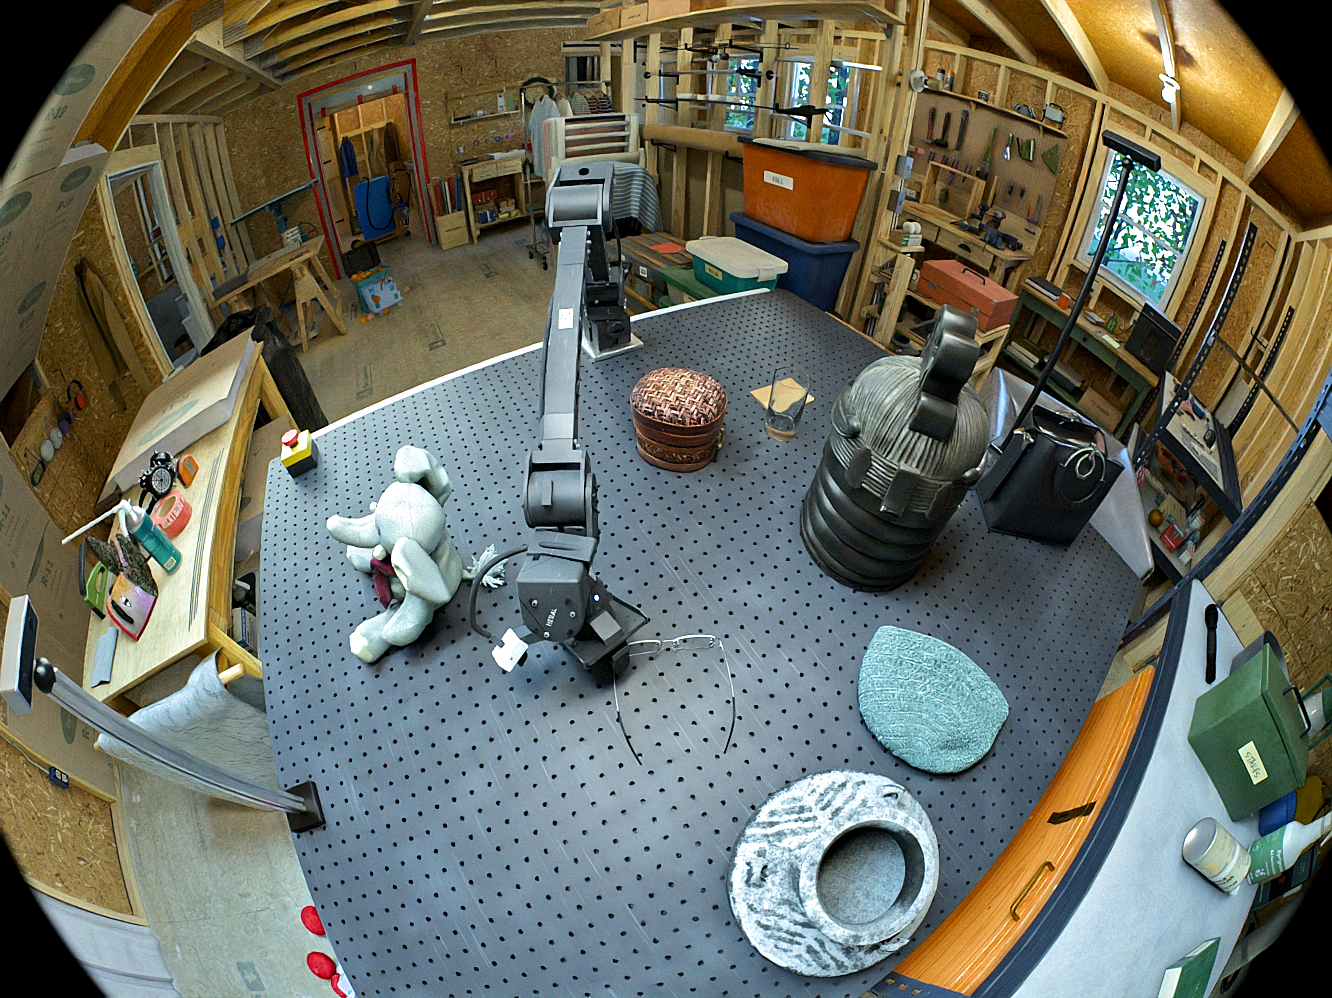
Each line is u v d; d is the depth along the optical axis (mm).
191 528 714
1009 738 479
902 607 623
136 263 1932
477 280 3443
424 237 4597
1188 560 1103
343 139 4315
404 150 5206
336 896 317
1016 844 531
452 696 521
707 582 648
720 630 600
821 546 652
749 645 586
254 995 390
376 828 391
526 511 441
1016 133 1937
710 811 447
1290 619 470
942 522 537
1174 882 167
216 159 1823
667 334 1098
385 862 365
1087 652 552
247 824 857
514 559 660
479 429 849
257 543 1206
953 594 637
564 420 467
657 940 353
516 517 712
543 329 2808
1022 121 1831
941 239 2554
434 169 3685
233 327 1480
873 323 2296
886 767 473
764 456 820
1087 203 1797
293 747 433
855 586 635
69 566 812
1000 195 2366
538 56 3275
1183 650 388
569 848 412
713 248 1834
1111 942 159
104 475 1244
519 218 4681
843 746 495
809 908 281
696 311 1190
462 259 3859
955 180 2617
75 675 658
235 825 836
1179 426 1085
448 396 921
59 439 773
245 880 713
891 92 1325
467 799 436
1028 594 633
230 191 2324
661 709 528
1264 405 868
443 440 828
